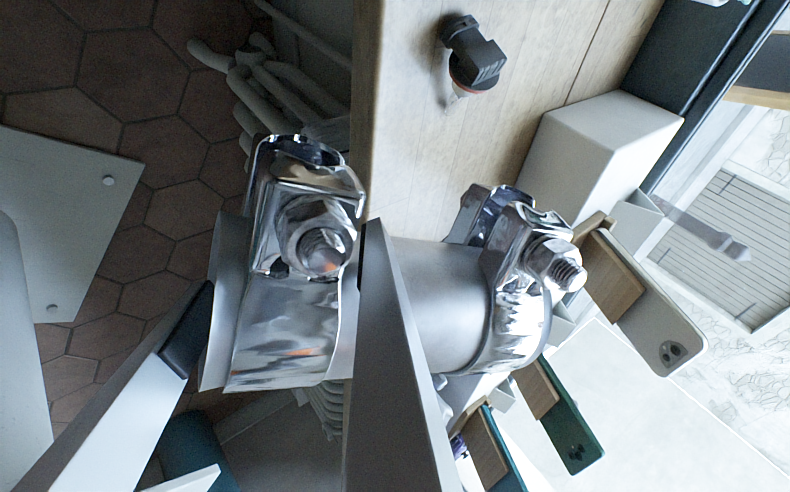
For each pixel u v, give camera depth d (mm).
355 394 59
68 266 808
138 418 86
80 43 612
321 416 1156
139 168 773
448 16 216
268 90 644
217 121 823
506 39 258
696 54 357
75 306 874
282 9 712
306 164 97
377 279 86
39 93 619
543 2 257
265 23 760
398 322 70
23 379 481
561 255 126
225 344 100
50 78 616
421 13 204
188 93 754
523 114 330
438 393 745
